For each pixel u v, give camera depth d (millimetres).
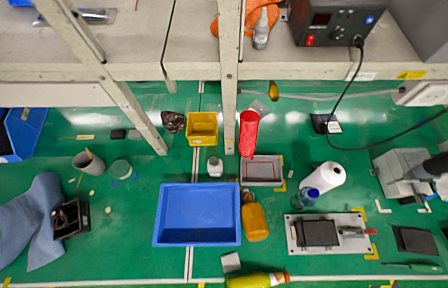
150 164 856
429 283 1328
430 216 767
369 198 796
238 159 871
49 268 677
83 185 810
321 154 885
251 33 462
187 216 751
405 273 680
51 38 459
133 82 1076
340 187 816
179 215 753
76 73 446
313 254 703
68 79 463
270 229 740
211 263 687
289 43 459
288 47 452
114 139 912
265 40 428
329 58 437
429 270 664
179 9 520
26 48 442
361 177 837
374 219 759
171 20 513
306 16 385
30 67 429
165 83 1074
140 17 502
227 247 711
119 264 683
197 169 847
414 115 992
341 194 803
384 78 475
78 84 475
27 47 443
